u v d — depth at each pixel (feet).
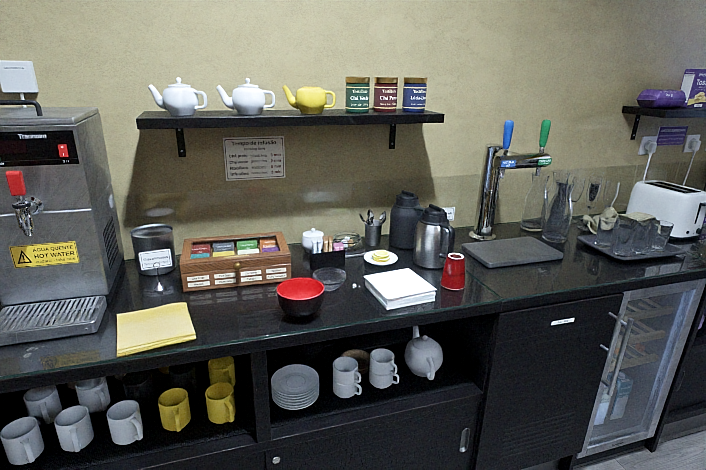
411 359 4.997
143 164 4.843
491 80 5.734
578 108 6.286
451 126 5.791
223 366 4.905
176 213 5.130
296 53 4.915
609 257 5.496
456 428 4.943
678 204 5.878
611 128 6.585
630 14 6.008
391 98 4.945
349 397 4.713
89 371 3.383
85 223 3.854
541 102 6.071
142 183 4.907
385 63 5.248
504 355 4.661
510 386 4.860
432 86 5.522
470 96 5.724
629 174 7.009
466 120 5.826
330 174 5.524
